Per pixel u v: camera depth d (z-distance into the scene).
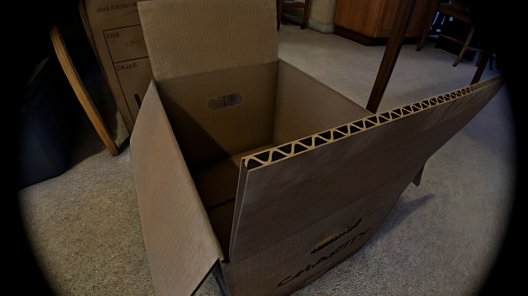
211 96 0.510
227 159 0.645
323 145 0.068
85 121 0.789
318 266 0.346
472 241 0.480
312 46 1.645
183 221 0.224
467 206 0.563
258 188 0.069
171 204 0.252
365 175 0.141
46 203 0.505
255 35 0.482
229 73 0.495
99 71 1.170
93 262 0.413
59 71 0.654
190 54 0.436
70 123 0.702
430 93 1.136
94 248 0.435
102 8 0.444
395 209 0.553
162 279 0.242
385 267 0.440
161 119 0.326
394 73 1.322
